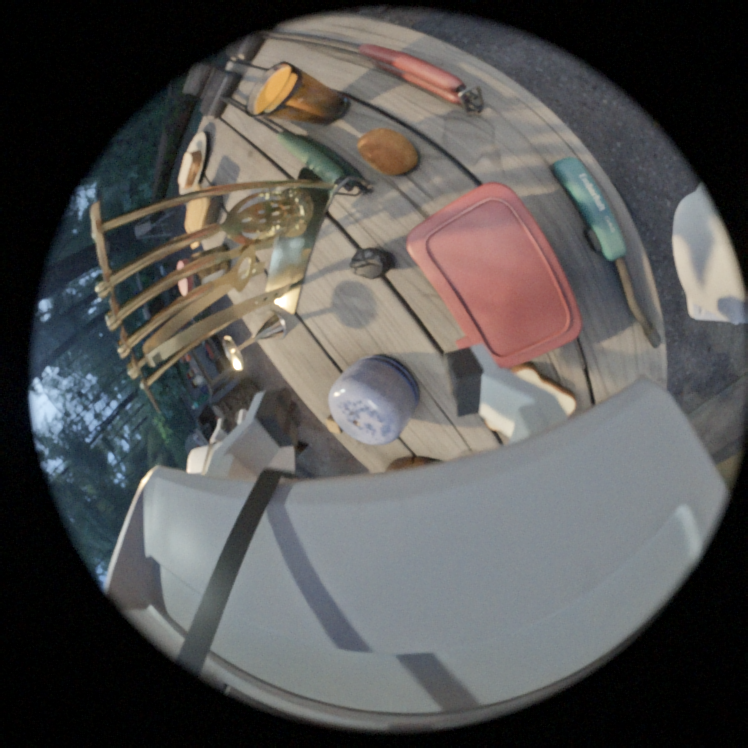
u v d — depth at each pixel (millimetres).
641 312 124
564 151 90
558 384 242
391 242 248
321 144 188
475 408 78
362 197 226
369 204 229
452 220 162
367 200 226
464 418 337
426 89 97
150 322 119
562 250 166
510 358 207
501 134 115
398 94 111
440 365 309
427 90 98
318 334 372
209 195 110
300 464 2869
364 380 290
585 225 134
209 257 157
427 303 272
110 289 53
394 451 451
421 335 298
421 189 197
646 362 152
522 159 126
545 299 163
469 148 144
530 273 159
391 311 298
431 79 66
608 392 207
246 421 74
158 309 3114
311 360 413
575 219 137
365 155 152
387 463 487
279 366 472
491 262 170
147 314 1673
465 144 142
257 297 246
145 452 10427
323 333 366
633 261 114
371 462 512
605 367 197
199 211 269
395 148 140
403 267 260
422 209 211
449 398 330
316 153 159
